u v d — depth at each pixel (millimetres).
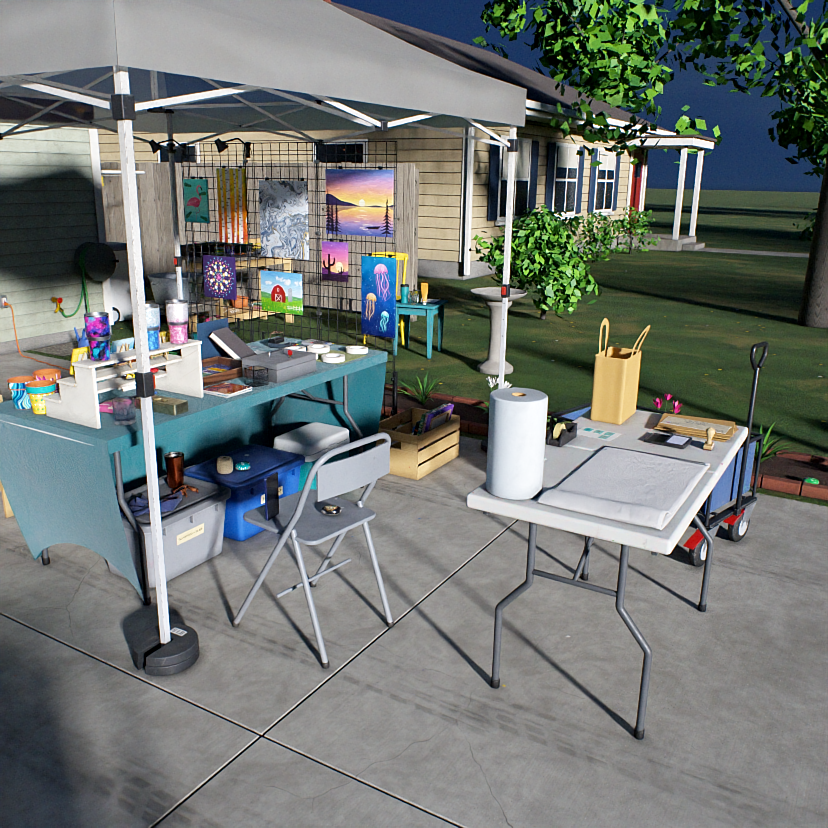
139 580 3349
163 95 5694
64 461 3024
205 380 3574
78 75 4890
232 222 5665
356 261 9770
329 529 2831
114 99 2307
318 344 4364
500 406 2312
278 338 4408
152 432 2604
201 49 2477
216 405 3290
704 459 2742
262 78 2730
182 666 2758
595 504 2276
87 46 2279
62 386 3017
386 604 3058
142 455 3951
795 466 4774
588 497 2310
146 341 2521
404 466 4590
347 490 2729
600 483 2494
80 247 7977
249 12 3276
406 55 4044
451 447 4972
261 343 4516
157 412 3181
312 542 2739
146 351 2527
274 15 3495
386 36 4207
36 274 7706
